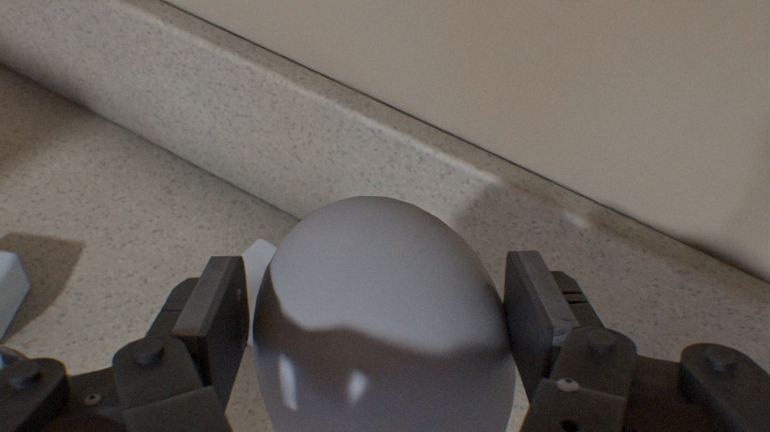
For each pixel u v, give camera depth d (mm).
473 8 289
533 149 321
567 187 326
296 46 350
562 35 278
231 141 387
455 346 138
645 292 313
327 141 349
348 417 134
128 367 108
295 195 391
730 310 296
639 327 329
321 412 136
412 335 135
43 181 393
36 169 399
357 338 134
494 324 147
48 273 353
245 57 344
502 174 316
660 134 285
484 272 156
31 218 374
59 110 435
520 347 143
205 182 414
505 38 291
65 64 417
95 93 421
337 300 137
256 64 342
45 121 426
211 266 145
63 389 106
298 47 350
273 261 155
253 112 362
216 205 404
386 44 323
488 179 315
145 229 383
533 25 281
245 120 369
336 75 350
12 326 329
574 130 304
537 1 273
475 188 322
